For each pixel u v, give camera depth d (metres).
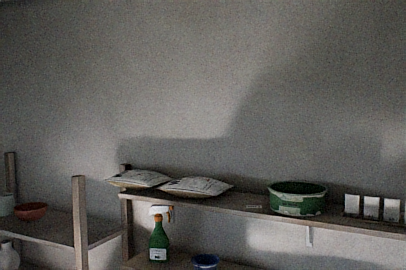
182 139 1.550
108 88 1.701
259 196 1.396
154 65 1.576
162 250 1.493
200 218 1.550
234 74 1.417
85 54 1.742
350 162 1.260
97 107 1.742
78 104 1.794
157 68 1.570
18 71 1.963
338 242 1.305
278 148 1.369
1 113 2.061
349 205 1.135
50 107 1.883
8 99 2.022
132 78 1.634
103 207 1.789
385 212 1.092
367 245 1.263
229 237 1.498
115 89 1.683
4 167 2.097
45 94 1.889
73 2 1.743
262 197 1.383
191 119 1.521
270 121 1.372
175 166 1.580
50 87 1.868
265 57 1.356
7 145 2.065
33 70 1.911
